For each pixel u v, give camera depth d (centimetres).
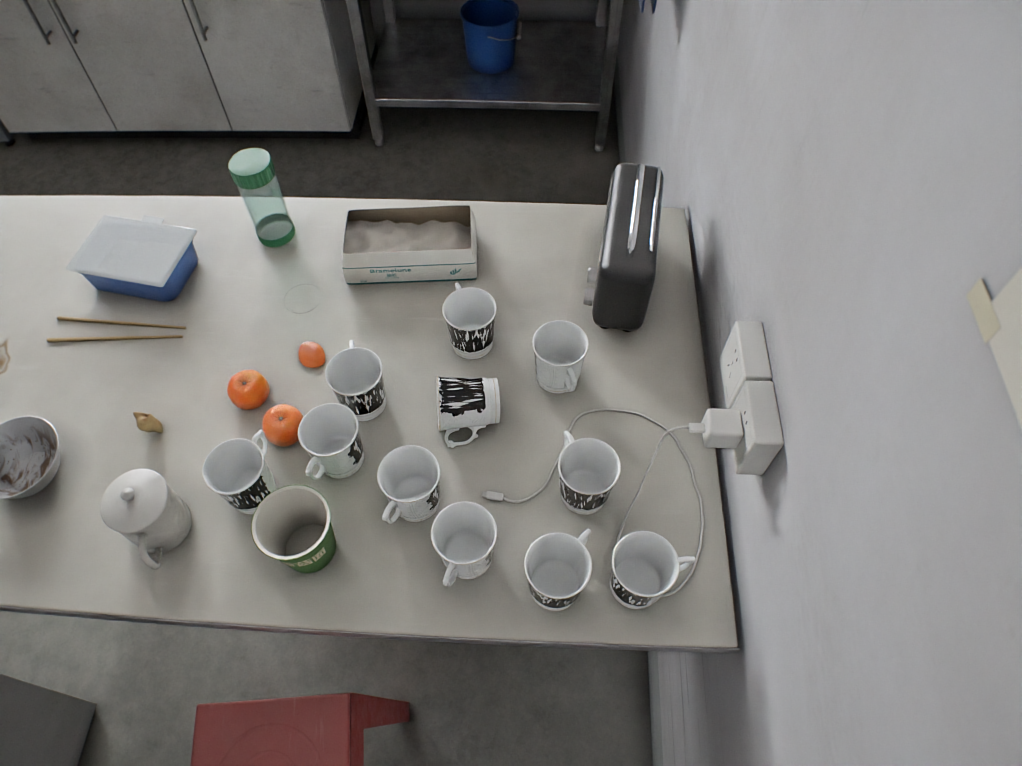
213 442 106.2
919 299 52.1
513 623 91.6
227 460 98.5
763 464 83.9
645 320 118.1
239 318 119.0
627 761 147.4
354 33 216.9
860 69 62.4
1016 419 40.7
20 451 103.9
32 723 131.1
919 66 52.3
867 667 57.5
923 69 51.7
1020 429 40.3
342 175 246.1
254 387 106.4
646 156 187.6
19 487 101.7
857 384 62.0
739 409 85.9
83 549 97.0
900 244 55.1
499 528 98.7
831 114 68.8
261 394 107.0
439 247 123.9
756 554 87.7
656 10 176.5
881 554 56.3
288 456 104.9
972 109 45.6
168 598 93.4
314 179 245.2
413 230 125.9
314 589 94.1
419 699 154.5
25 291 122.8
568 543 89.9
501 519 99.4
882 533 56.4
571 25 261.2
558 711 153.0
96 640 161.1
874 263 59.4
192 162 251.1
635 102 211.6
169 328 118.0
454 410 101.4
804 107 76.1
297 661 158.9
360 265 118.6
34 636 161.3
